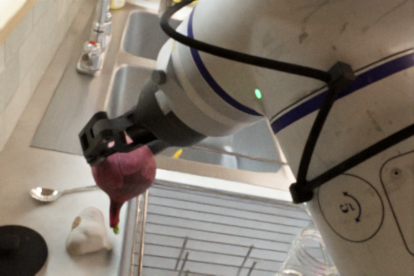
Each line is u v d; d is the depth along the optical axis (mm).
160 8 847
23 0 643
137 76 1098
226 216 694
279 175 866
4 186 647
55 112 828
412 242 202
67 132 789
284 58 227
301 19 218
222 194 737
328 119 216
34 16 750
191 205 721
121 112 1153
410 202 202
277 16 225
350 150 212
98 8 1007
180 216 693
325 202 229
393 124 206
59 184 682
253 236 702
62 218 629
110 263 589
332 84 204
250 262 655
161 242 639
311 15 214
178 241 649
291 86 227
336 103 214
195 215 704
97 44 962
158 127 353
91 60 963
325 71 207
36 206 633
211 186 781
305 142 228
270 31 229
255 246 685
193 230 676
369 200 210
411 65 214
